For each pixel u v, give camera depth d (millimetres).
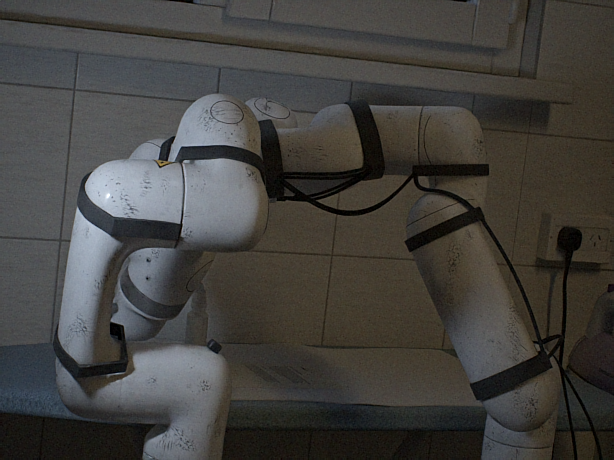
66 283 1386
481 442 2288
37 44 1860
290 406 1739
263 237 2095
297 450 2168
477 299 1562
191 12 2050
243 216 1354
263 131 1655
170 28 2042
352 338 2174
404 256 2186
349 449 2201
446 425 1816
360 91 2117
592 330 2155
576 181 2280
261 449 2145
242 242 1367
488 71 2243
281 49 2110
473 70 2233
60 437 2025
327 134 1645
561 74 2240
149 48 1916
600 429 1908
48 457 2023
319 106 2096
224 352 1977
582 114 2266
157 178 1338
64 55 1946
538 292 2285
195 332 1853
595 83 2266
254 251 2093
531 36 2241
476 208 1578
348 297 2161
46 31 1862
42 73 1938
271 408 1726
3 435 1994
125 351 1430
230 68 1966
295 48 2117
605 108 2280
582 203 2291
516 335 1564
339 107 1698
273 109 1709
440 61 2209
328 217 2129
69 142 1966
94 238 1336
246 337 2108
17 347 1871
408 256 2188
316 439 2177
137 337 1654
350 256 2152
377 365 2010
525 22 2255
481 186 1669
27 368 1770
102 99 1974
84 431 2037
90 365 1394
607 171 2299
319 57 2011
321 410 1749
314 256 2130
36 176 1956
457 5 2181
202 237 1353
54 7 1976
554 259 2251
